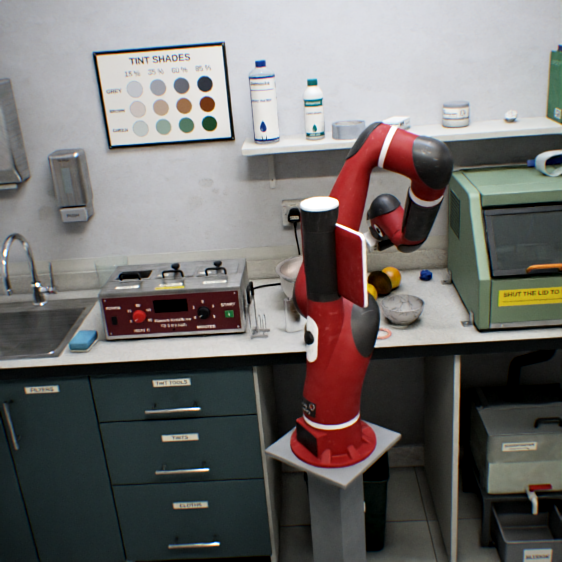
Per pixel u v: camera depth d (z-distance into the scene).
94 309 2.471
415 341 2.062
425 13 2.278
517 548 2.326
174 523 2.334
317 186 2.503
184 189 2.519
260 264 2.599
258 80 2.214
